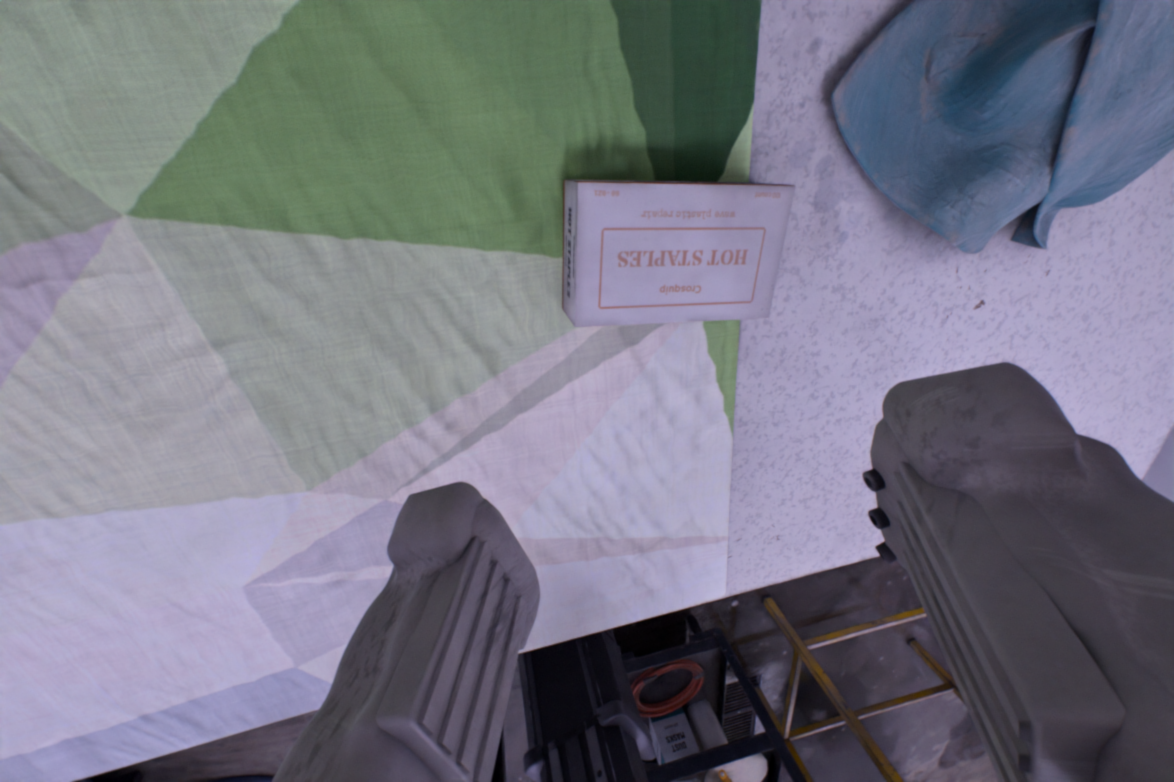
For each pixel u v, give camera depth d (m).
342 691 0.068
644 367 0.266
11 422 0.210
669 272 0.212
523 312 0.238
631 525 0.315
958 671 0.054
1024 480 0.052
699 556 0.342
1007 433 0.051
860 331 0.288
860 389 0.308
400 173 0.200
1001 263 0.289
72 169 0.179
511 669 0.080
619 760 0.452
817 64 0.218
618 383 0.267
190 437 0.229
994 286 0.296
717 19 0.201
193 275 0.200
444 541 0.078
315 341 0.222
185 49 0.171
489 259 0.223
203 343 0.212
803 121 0.228
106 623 0.262
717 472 0.311
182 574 0.259
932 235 0.270
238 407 0.227
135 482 0.232
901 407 0.060
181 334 0.209
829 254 0.261
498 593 0.084
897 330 0.294
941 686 2.046
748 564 0.360
